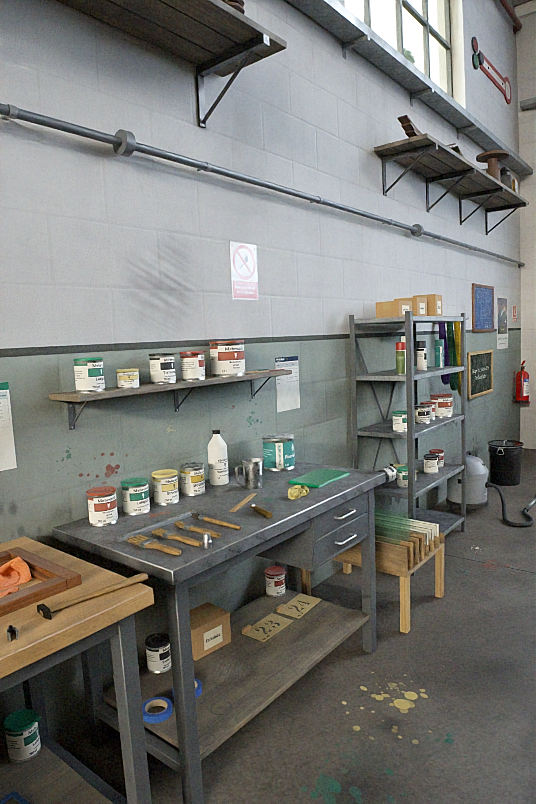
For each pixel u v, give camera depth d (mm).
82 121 2009
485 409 5782
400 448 4201
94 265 2078
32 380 1903
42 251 1912
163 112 2304
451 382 4739
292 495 2190
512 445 5263
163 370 2194
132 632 1437
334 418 3446
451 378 4730
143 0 1924
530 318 6688
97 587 1450
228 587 2734
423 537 2867
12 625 1221
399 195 4048
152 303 2302
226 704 1972
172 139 2349
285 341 3025
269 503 2141
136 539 1763
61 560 1646
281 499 2187
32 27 1838
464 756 1909
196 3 1961
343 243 3458
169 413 2397
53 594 1407
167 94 2316
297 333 3110
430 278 4537
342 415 3520
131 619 1433
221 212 2600
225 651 2322
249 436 2818
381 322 3372
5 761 1712
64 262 1980
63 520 2014
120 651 1413
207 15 2041
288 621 2545
